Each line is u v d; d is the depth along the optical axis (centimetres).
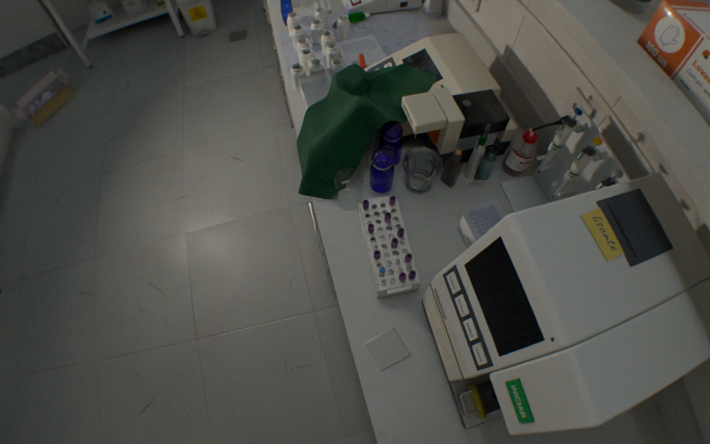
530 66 97.0
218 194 202.6
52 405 148.6
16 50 253.3
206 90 240.1
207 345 166.1
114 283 178.9
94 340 165.1
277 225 193.9
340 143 91.1
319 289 178.8
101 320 169.8
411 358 79.3
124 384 156.2
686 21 36.5
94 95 244.2
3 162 217.1
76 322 168.7
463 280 58.9
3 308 169.9
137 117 231.1
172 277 180.9
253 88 239.5
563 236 47.1
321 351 165.8
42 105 234.2
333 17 133.0
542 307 44.0
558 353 41.9
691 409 62.1
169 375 159.2
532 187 97.7
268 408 154.2
